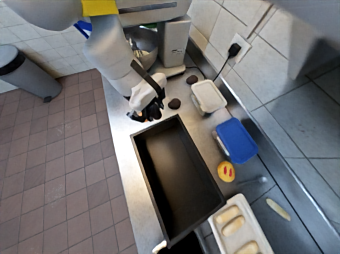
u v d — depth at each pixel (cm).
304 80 27.0
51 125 131.3
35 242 85.4
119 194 105.8
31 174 107.0
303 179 34.2
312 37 6.9
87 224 93.7
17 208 94.2
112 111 52.3
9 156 112.5
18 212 93.0
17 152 114.9
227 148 39.8
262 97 38.9
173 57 56.7
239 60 41.8
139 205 37.0
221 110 56.5
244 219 35.9
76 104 146.5
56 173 109.3
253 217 35.5
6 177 104.1
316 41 7.1
